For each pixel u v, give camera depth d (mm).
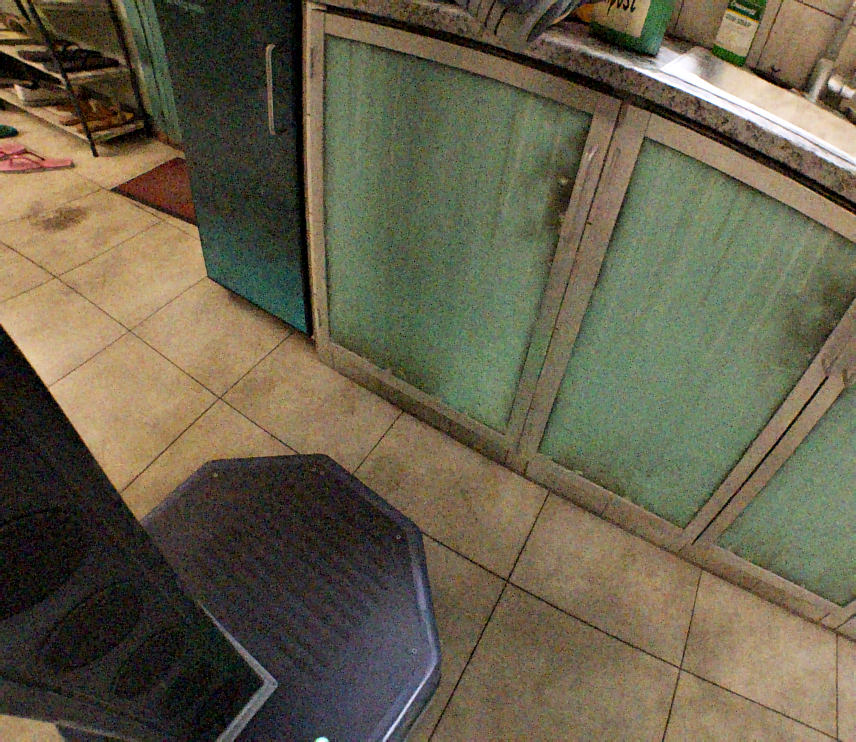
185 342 1183
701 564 1073
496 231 797
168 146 1859
